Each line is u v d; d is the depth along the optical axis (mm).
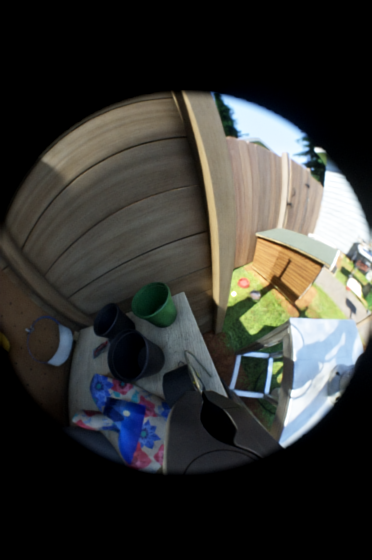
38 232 87
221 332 949
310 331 123
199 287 443
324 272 835
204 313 631
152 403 105
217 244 266
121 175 123
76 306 297
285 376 108
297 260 624
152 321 200
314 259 437
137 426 60
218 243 262
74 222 141
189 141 97
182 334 222
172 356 188
